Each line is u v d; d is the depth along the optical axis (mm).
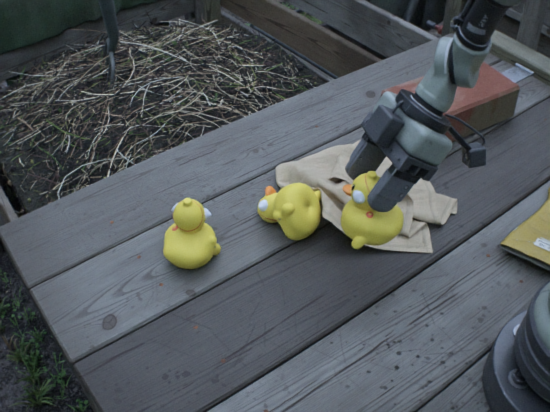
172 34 1836
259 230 864
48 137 1441
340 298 776
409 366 699
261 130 1036
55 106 1545
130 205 905
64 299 774
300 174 913
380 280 796
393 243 840
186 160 980
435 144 655
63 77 1660
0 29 1702
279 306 767
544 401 604
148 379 690
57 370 1763
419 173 691
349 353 715
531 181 938
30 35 1770
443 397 667
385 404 664
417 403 663
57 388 1731
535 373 586
